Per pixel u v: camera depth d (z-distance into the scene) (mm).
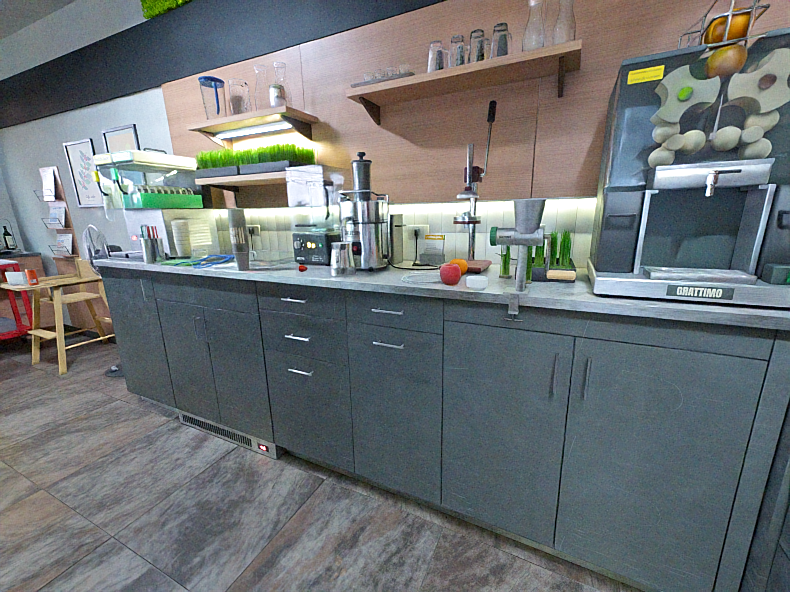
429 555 1293
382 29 1635
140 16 2341
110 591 1206
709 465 942
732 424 899
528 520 1222
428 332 1239
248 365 1724
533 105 1432
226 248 2474
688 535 1005
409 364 1297
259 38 1940
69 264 3570
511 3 1390
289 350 1569
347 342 1409
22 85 3137
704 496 964
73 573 1272
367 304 1321
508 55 1258
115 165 1976
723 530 963
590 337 999
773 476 880
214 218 2315
